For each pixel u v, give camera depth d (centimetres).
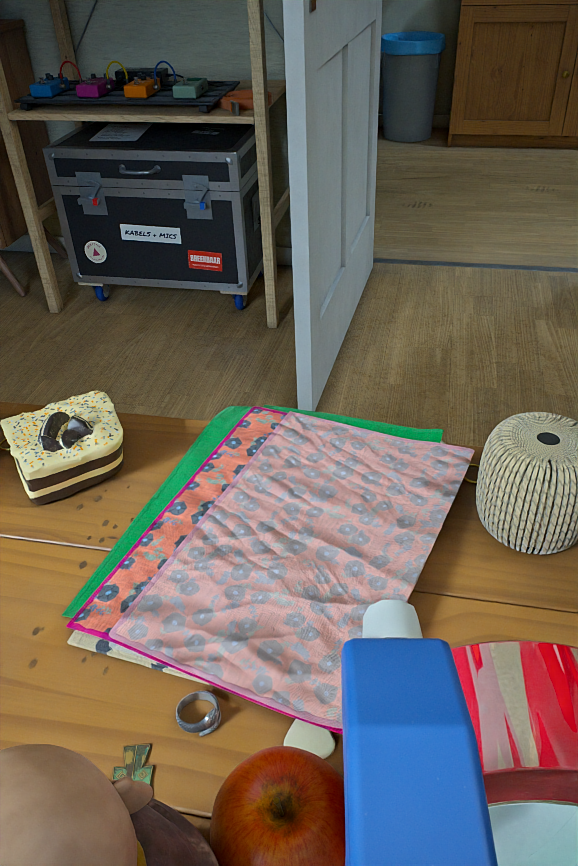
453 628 41.1
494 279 251.8
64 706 37.9
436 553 45.9
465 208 309.6
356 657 16.0
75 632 41.4
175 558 44.9
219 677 38.1
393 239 284.3
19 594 44.3
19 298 252.3
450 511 48.9
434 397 194.0
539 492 41.7
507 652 25.5
